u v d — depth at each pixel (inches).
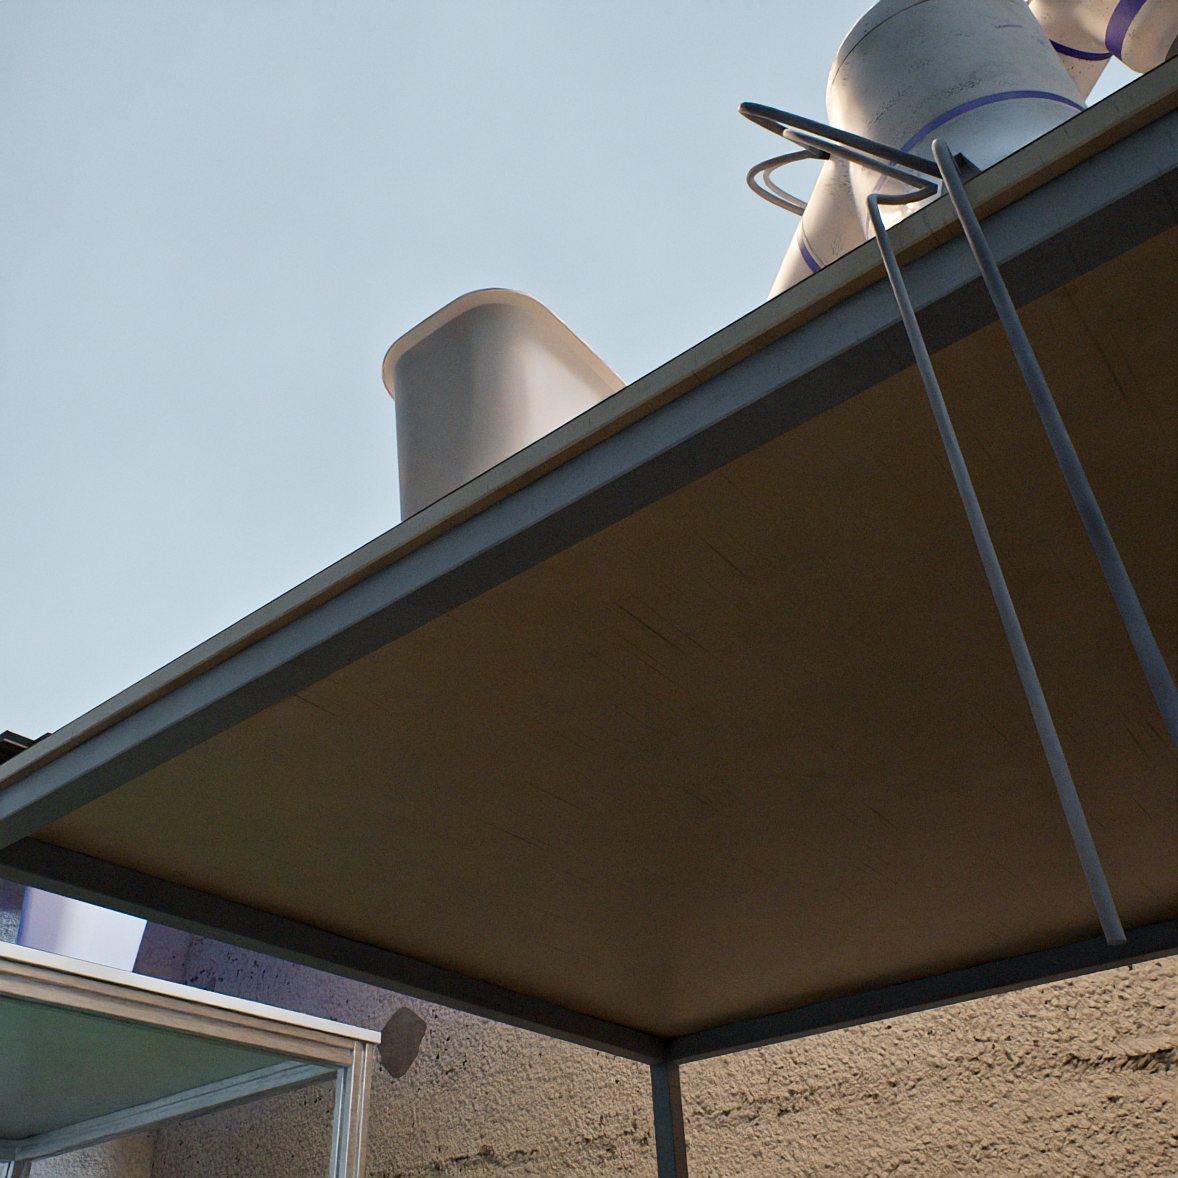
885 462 28.63
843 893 53.70
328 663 32.74
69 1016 78.05
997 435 27.97
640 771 42.35
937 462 28.71
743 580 32.58
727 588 32.88
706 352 25.85
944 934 59.21
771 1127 82.96
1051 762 15.25
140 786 41.83
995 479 29.33
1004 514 30.54
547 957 59.87
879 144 24.40
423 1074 106.98
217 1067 91.12
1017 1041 74.47
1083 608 34.44
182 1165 123.31
